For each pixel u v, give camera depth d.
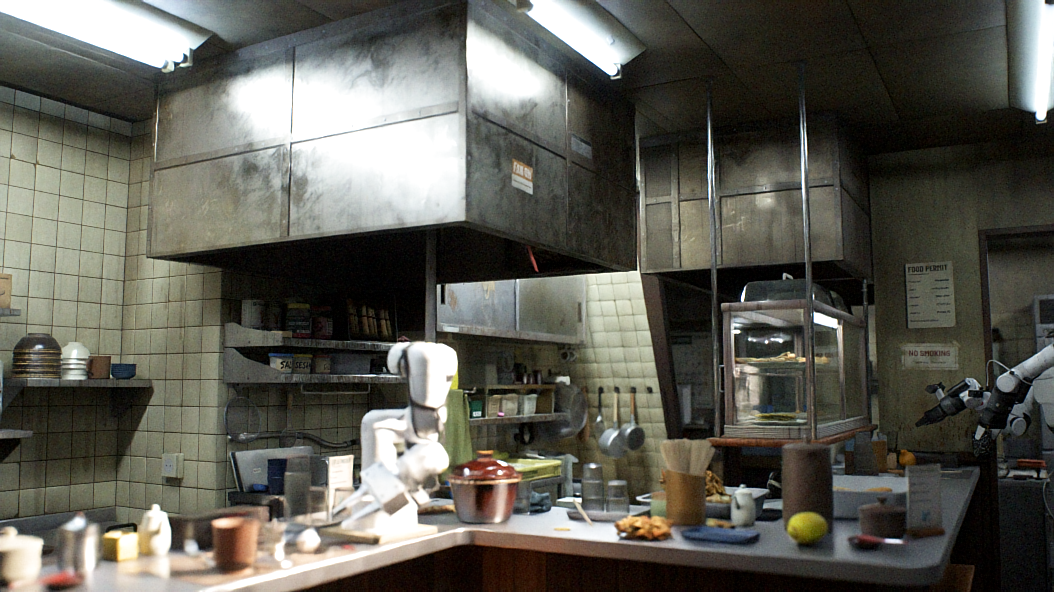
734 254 3.565
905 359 3.931
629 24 2.609
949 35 2.665
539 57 2.692
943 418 3.617
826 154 3.414
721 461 6.701
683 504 2.221
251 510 2.008
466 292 4.053
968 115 3.470
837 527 2.157
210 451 3.154
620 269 3.232
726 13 2.528
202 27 2.604
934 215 3.924
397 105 2.429
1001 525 4.114
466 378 4.590
